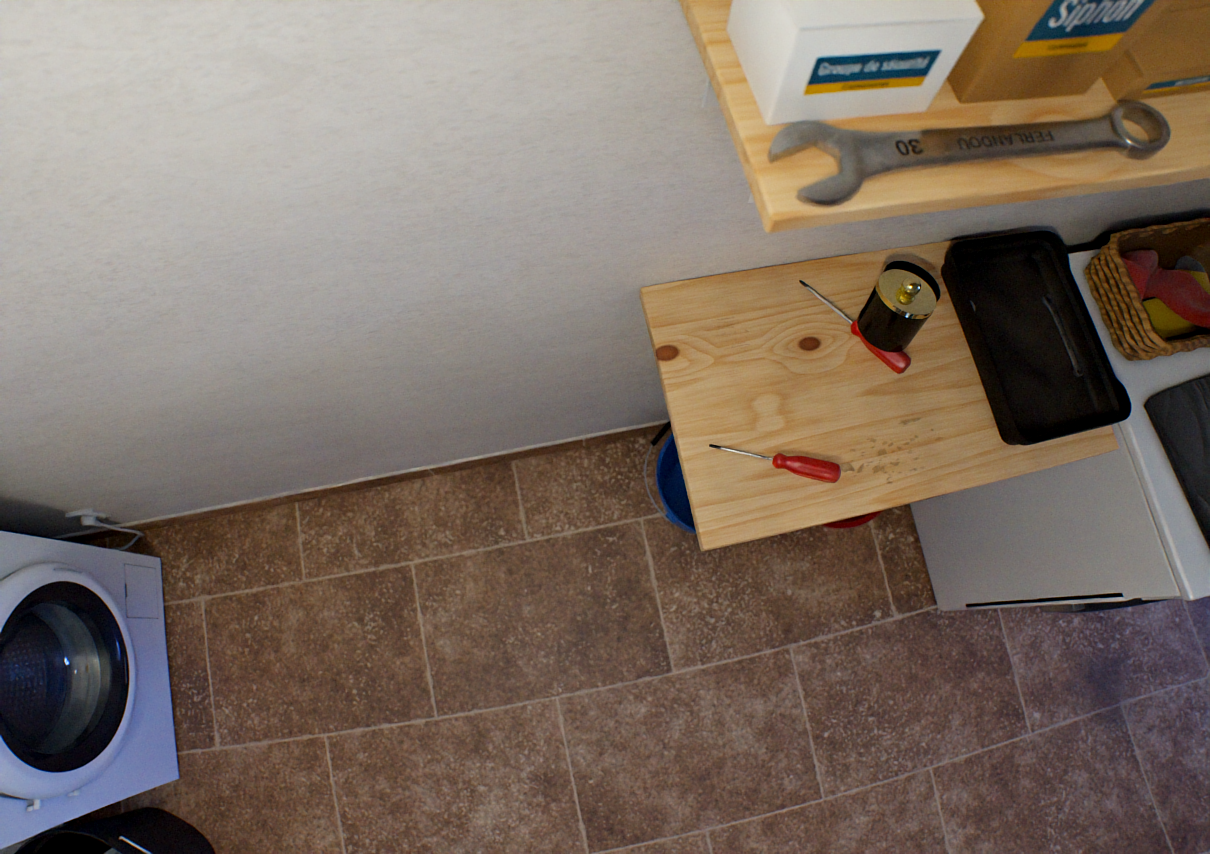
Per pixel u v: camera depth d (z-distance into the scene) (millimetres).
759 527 908
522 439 1677
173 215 625
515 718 1636
